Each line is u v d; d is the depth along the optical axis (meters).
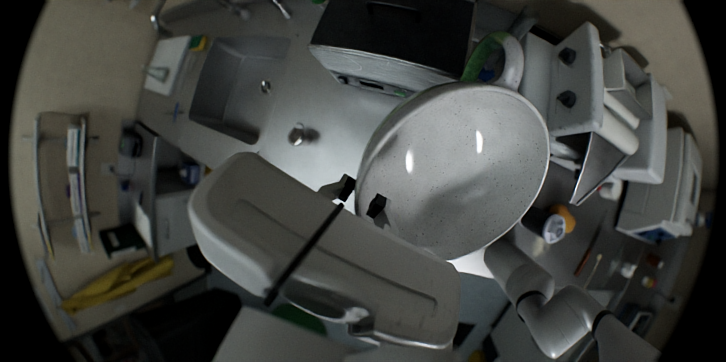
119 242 0.618
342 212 0.138
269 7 0.565
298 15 0.541
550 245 0.404
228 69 0.764
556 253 0.397
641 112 0.134
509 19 0.353
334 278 0.087
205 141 0.613
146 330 0.615
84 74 0.342
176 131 0.658
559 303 0.165
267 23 0.564
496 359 0.899
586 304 0.123
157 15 0.273
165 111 0.685
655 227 0.163
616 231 0.335
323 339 0.059
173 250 0.920
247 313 0.066
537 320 0.173
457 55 0.269
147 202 0.739
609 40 0.197
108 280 0.501
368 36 0.294
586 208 0.377
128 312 0.649
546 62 0.297
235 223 0.094
